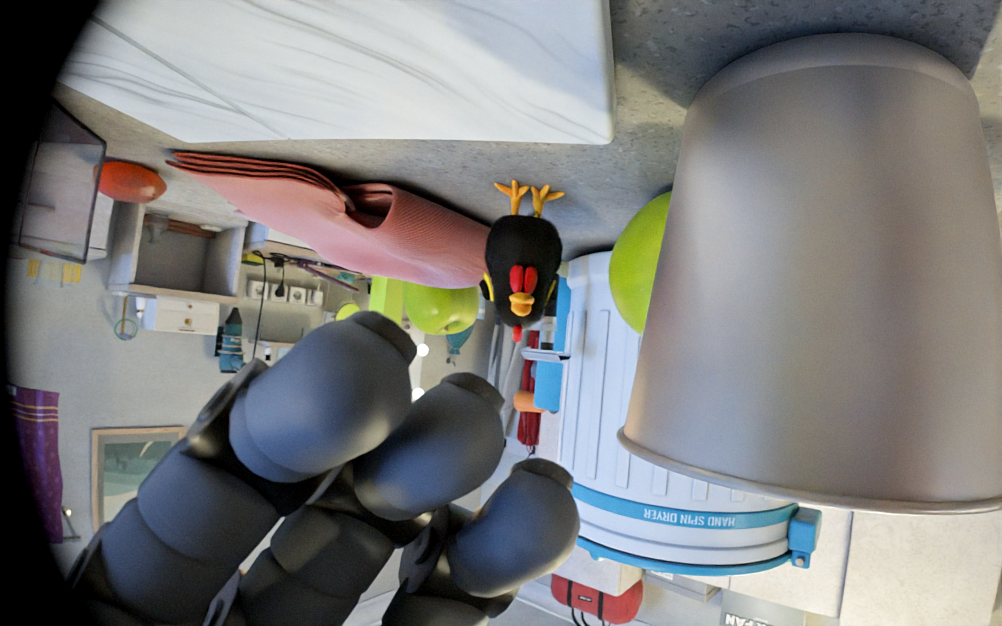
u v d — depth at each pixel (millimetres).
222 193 344
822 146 123
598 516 435
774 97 133
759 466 115
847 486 106
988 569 1466
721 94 148
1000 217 1550
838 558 1849
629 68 169
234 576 54
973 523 1512
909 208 115
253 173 283
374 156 276
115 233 1572
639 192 302
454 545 56
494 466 51
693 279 141
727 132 142
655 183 283
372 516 54
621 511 420
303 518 52
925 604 1557
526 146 246
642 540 410
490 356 3217
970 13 115
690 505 405
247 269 2018
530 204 348
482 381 53
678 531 405
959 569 1516
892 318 111
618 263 277
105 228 1294
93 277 1534
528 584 3052
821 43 128
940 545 1558
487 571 53
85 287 1512
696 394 131
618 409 433
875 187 117
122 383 1629
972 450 107
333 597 52
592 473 442
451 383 53
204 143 265
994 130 173
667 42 152
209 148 273
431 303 544
